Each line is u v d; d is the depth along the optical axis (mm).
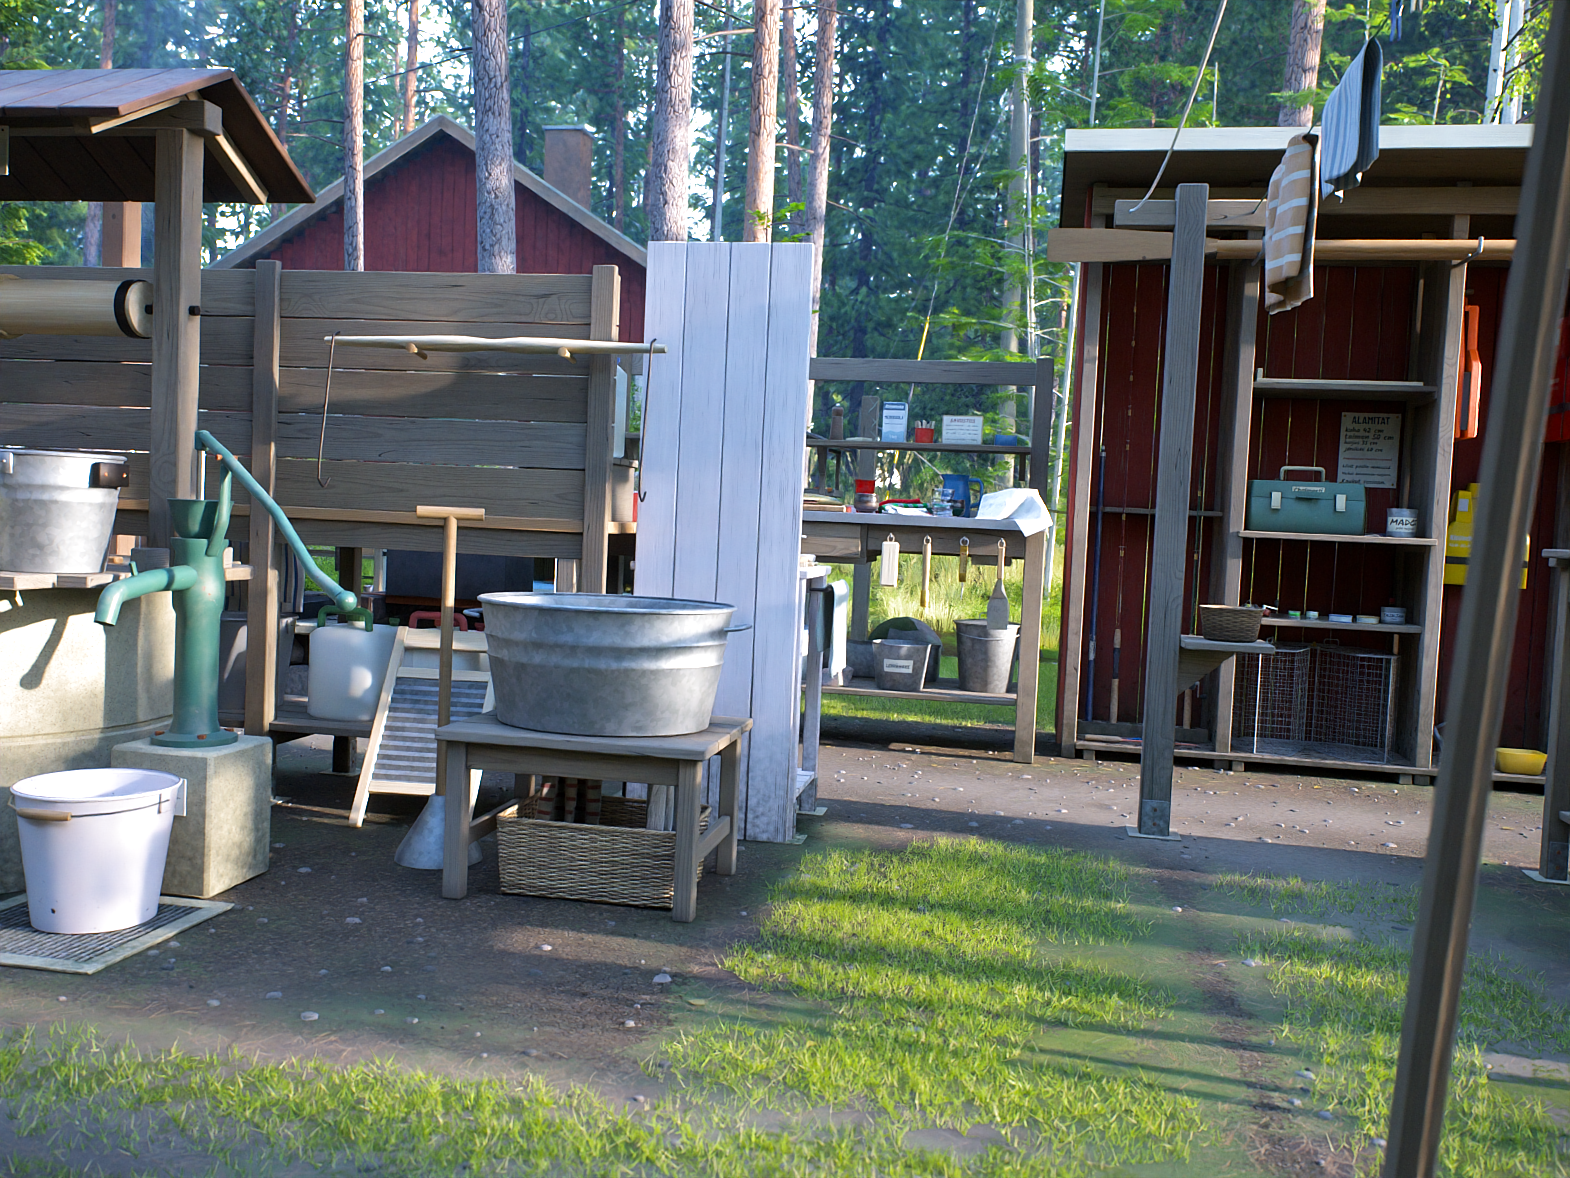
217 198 3282
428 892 2876
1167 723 3701
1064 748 4946
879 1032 2199
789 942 2644
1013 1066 2090
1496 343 5042
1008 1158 1772
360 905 2763
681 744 2742
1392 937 2879
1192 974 2568
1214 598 5213
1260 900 3120
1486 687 866
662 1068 2019
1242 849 3628
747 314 3403
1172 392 3664
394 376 3504
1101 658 5349
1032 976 2488
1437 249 4481
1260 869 3414
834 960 2549
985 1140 1835
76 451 3680
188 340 2931
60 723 2790
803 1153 1770
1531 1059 2227
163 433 2921
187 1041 2046
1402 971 2653
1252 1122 1933
